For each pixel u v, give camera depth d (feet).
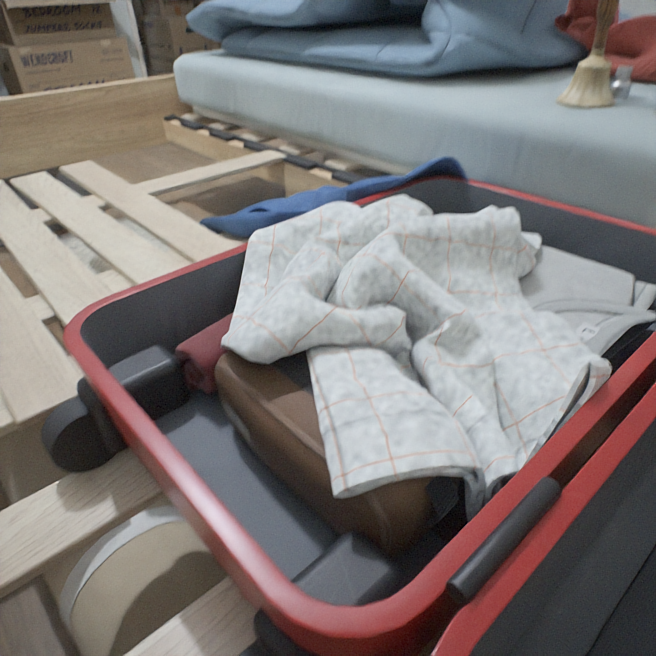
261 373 1.191
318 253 1.426
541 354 1.260
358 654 0.737
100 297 2.067
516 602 0.743
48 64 7.942
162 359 1.388
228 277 1.613
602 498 0.918
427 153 2.905
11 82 8.164
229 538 0.790
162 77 4.869
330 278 1.435
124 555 1.598
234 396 1.201
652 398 1.017
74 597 1.582
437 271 1.463
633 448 0.941
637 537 1.059
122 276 2.292
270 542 1.095
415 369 1.278
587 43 3.182
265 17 3.658
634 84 2.820
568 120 2.333
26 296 3.999
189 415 1.420
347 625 0.679
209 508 0.836
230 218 2.517
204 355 1.368
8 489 2.017
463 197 2.102
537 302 1.547
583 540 0.957
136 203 2.931
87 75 8.364
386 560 0.899
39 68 7.884
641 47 2.842
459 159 2.758
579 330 1.430
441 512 0.940
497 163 2.595
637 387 1.209
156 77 4.838
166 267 2.267
